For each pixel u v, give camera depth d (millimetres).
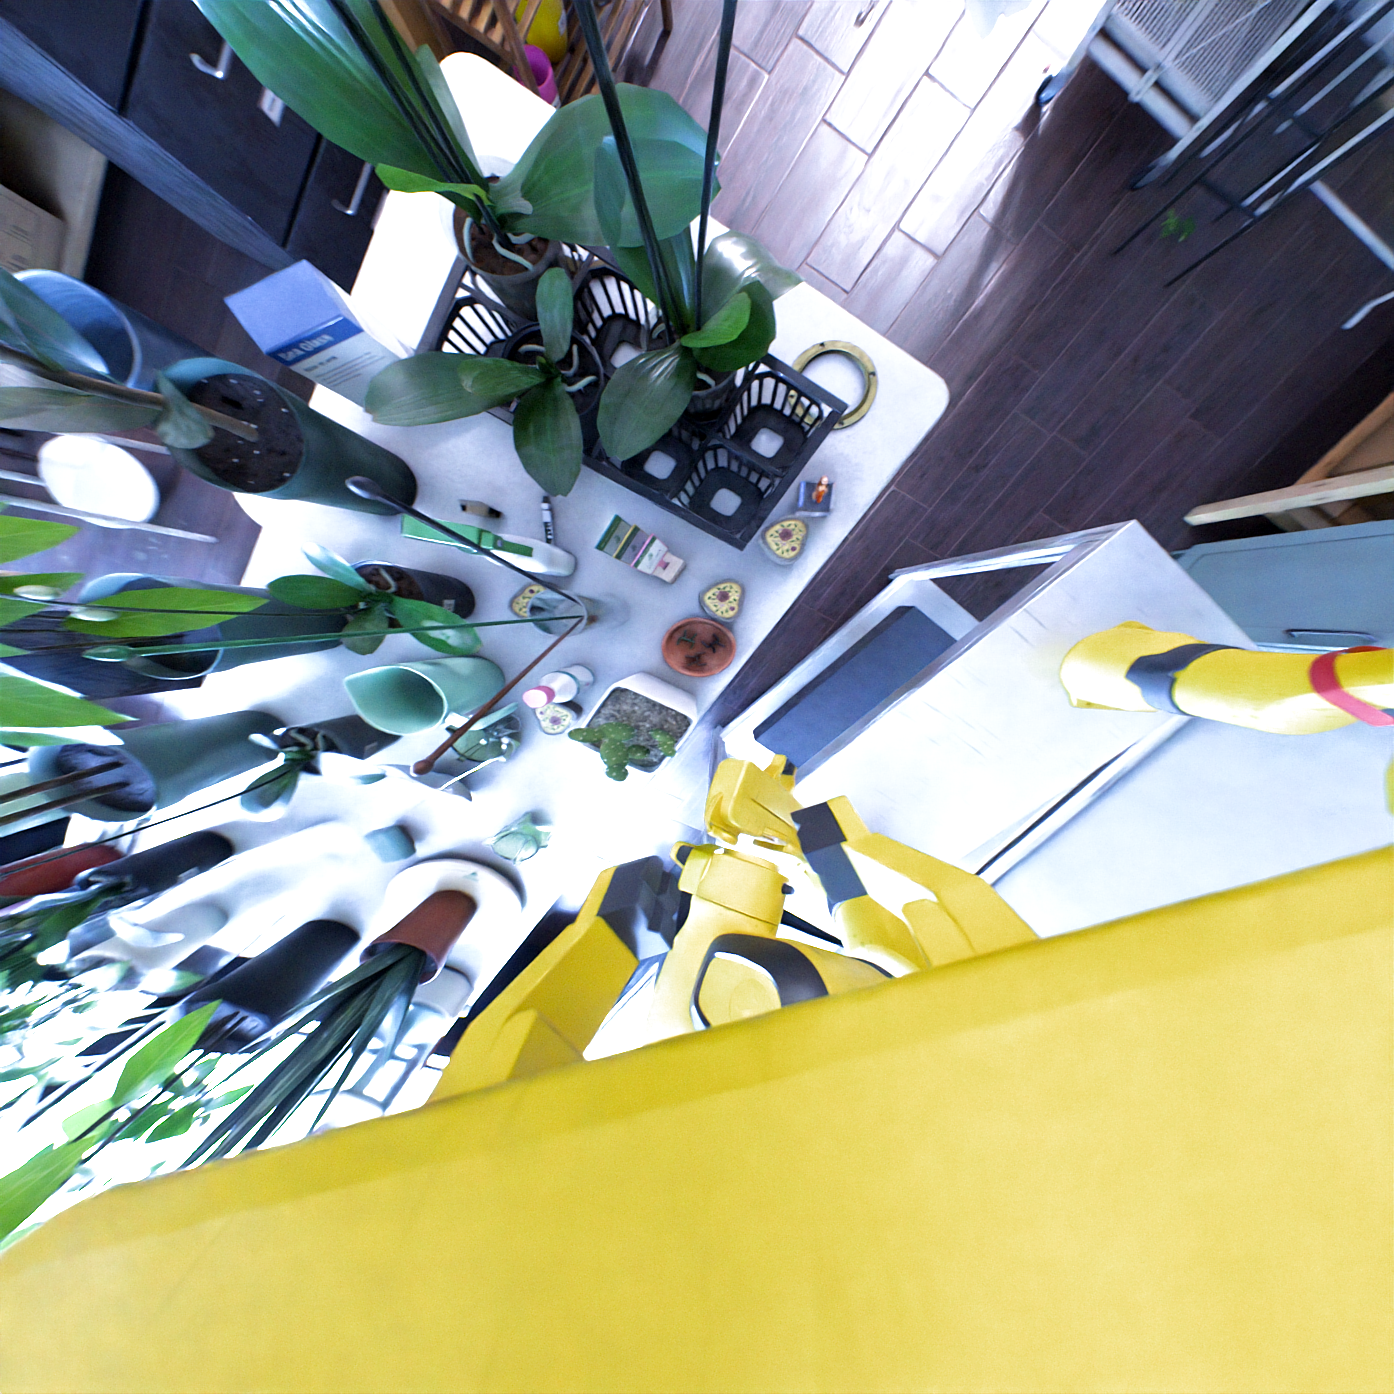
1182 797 1108
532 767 651
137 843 928
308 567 545
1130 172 979
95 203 901
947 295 1049
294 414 372
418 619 452
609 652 593
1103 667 530
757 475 521
